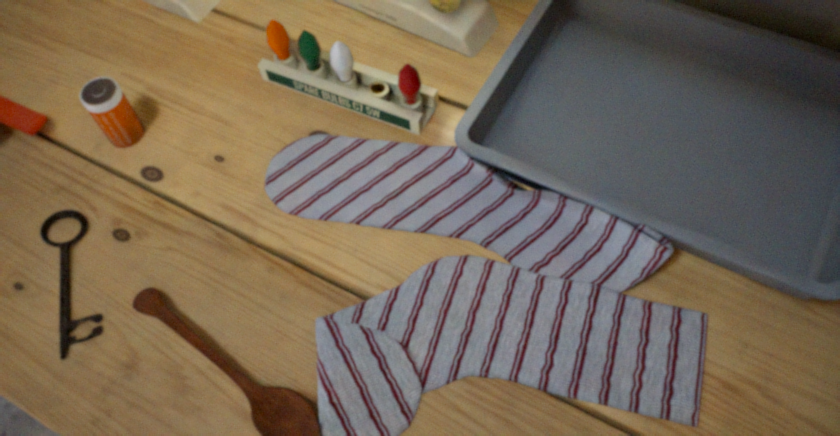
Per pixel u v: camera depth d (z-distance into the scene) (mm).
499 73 622
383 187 613
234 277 581
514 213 591
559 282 549
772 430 492
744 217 575
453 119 650
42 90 703
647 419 501
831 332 524
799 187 586
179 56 715
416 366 526
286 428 510
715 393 507
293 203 611
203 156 648
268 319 560
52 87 705
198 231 607
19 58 729
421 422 511
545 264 565
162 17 746
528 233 580
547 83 660
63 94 699
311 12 734
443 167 620
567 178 605
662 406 502
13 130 679
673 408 501
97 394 538
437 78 677
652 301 544
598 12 689
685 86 648
